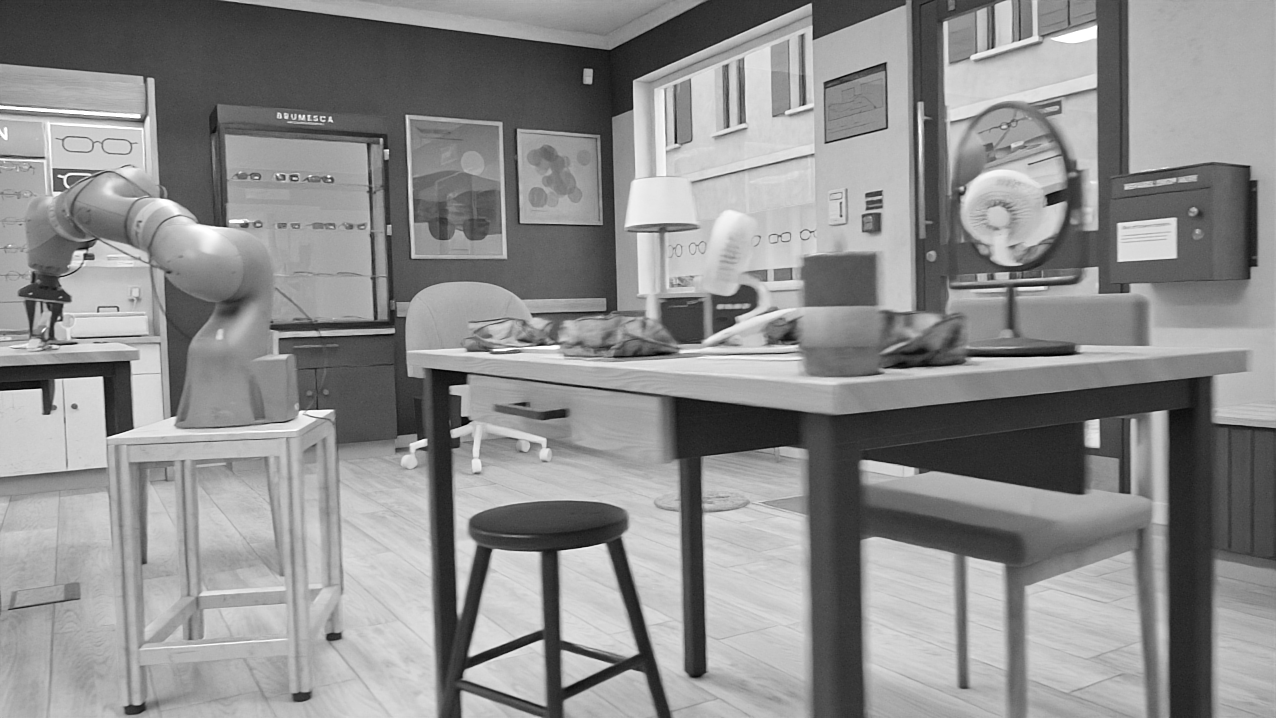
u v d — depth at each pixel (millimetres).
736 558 3137
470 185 6205
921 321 1091
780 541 3347
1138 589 1697
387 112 5926
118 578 2000
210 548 3481
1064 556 1539
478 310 5534
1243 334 3175
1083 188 1048
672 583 2872
